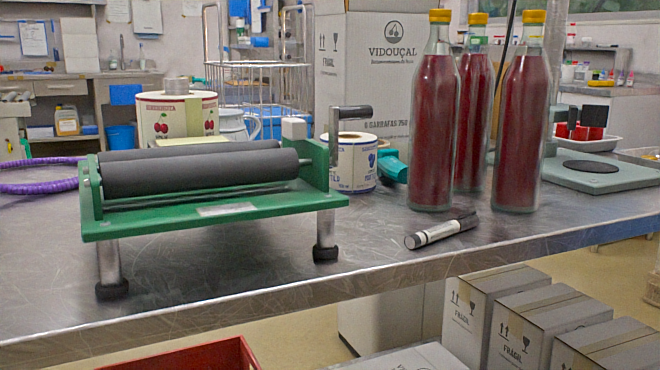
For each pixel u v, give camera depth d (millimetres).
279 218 765
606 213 804
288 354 1954
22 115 3325
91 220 525
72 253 633
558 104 1107
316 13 1209
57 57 5152
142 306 511
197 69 5855
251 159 604
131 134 5127
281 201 594
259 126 967
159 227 523
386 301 1734
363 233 709
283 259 623
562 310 1263
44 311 499
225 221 552
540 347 1191
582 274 2656
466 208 820
